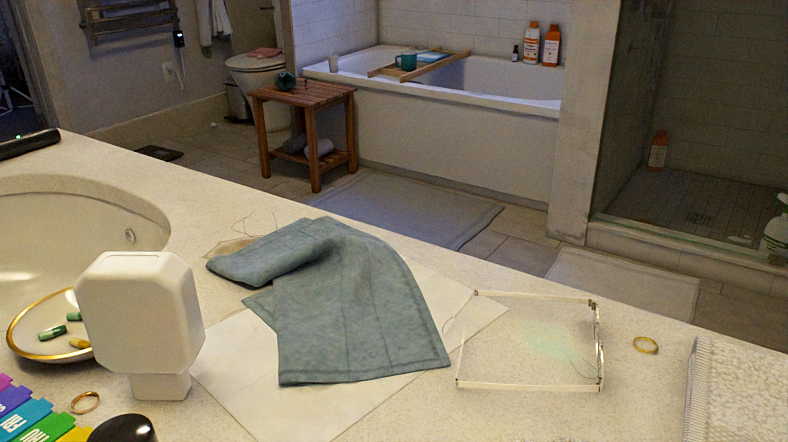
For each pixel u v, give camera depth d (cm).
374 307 55.1
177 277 40.2
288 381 45.7
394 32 362.6
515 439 41.4
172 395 45.0
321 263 61.0
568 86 218.9
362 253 59.2
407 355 49.0
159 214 76.1
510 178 270.4
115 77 328.9
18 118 409.6
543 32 311.3
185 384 44.9
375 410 44.0
